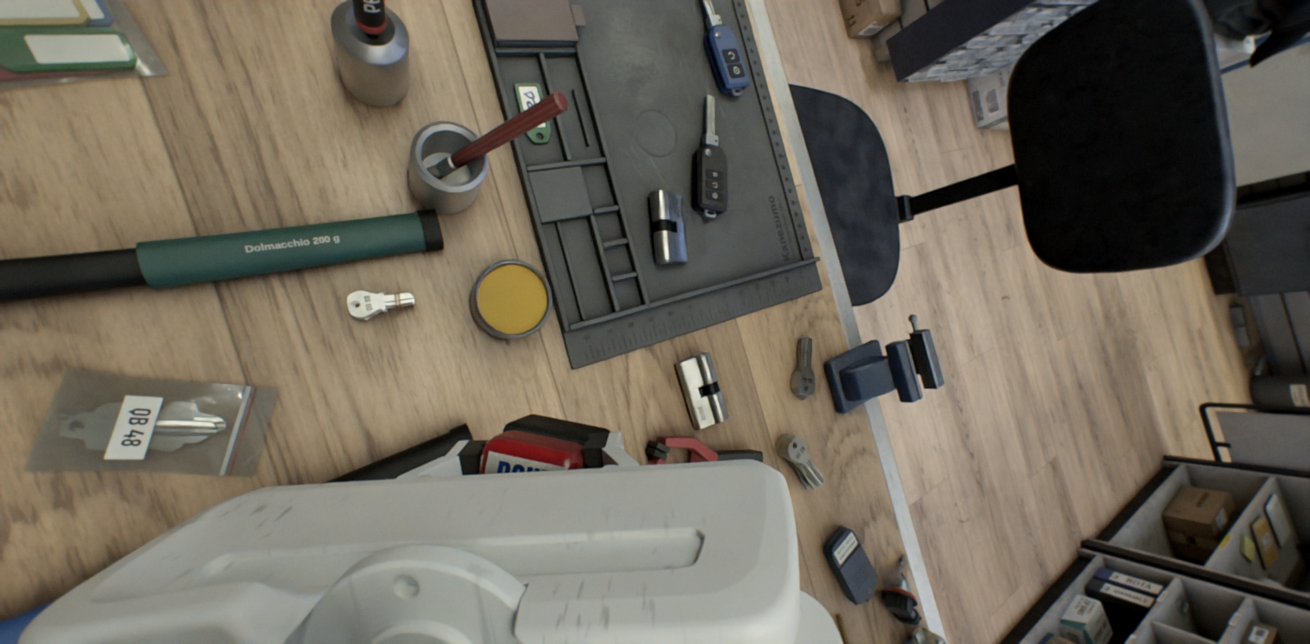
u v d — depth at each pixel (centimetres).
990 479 197.1
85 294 28.2
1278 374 344.6
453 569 11.9
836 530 50.7
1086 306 247.8
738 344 48.2
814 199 55.0
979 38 156.4
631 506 15.6
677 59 48.3
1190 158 73.9
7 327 27.0
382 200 35.4
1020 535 201.8
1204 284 315.9
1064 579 208.4
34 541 26.6
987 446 198.6
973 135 218.9
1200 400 293.5
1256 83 284.5
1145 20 76.9
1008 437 205.7
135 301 29.1
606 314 42.0
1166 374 278.6
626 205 44.0
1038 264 231.8
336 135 34.5
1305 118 275.3
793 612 11.9
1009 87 91.9
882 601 53.1
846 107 103.0
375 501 17.0
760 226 50.7
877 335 176.2
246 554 15.1
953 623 177.8
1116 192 80.3
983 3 148.4
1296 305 330.7
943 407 188.7
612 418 41.5
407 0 37.7
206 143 31.3
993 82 211.6
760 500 15.3
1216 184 71.7
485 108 39.5
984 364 203.7
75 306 28.0
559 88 42.3
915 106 201.8
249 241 30.2
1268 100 282.8
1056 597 200.8
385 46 30.9
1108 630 193.3
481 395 37.0
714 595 11.8
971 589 184.3
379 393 34.0
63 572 26.9
